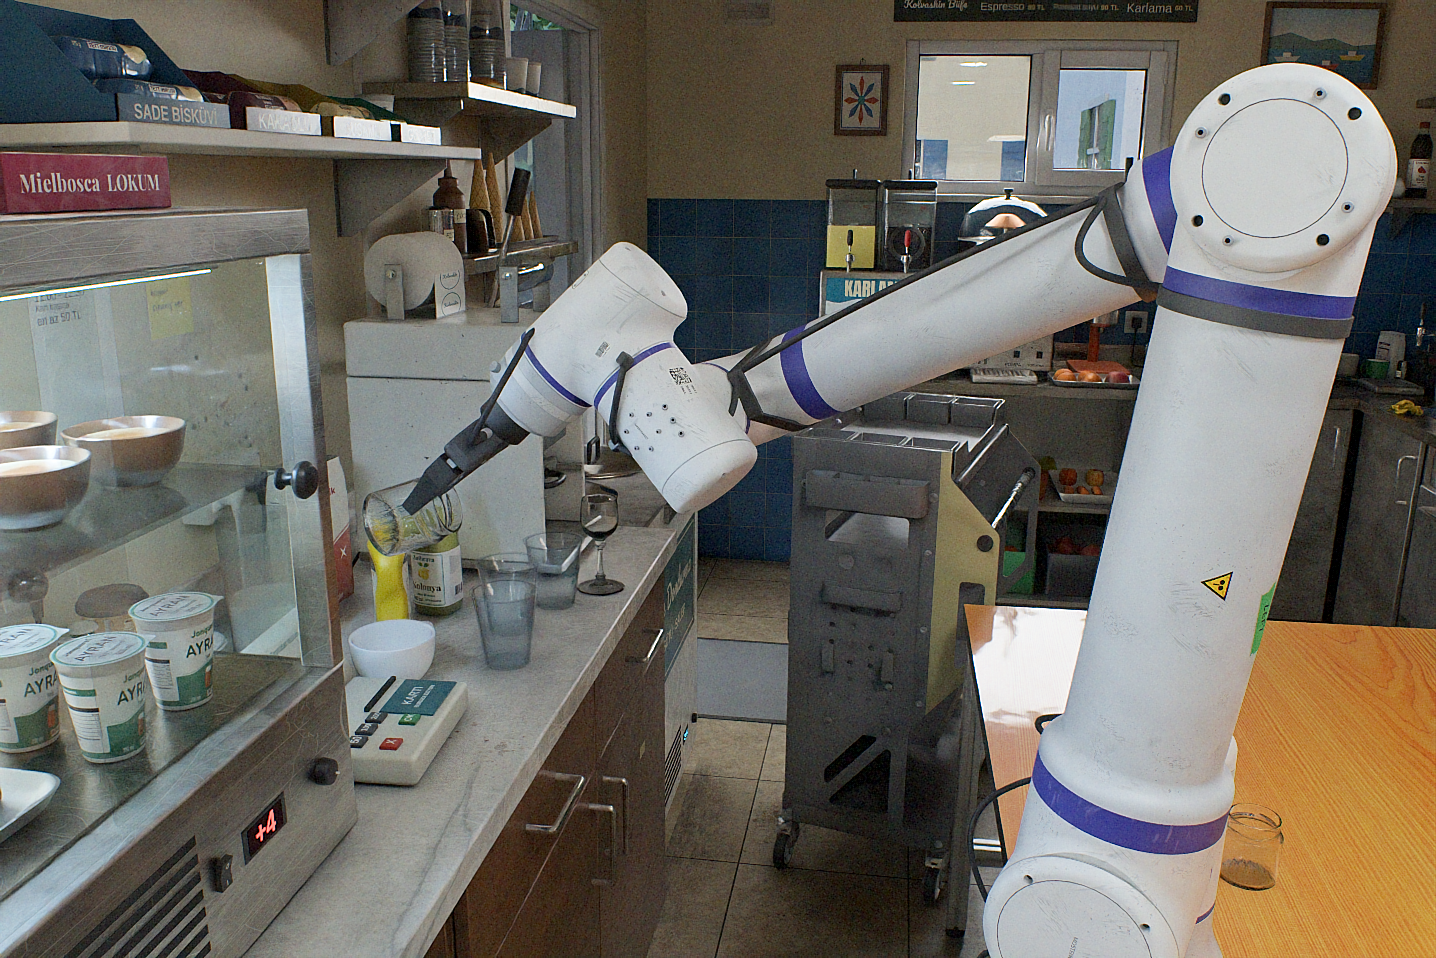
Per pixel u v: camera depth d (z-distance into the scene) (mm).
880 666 2528
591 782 1718
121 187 883
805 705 2620
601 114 3793
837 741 2614
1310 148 711
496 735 1364
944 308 1042
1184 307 794
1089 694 897
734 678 3713
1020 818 1516
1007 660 2025
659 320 1088
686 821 2884
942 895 2586
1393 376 4120
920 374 1092
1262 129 723
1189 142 748
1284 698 1875
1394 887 1358
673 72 4437
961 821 2364
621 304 1074
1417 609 3274
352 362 1853
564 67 3736
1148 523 836
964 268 1038
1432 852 1430
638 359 1075
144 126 1133
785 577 4685
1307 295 753
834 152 4420
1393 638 2128
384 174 2029
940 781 2841
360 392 1864
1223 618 828
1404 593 3364
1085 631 913
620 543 2096
